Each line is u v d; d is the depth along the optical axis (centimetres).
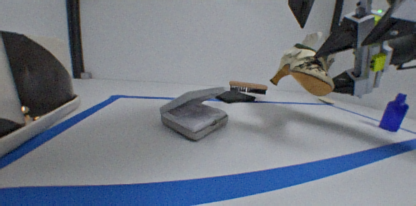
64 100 19.4
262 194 10.3
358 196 10.2
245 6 58.0
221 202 9.4
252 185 11.1
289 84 75.3
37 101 15.9
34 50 14.8
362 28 16.2
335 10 67.7
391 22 12.4
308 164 14.3
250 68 67.0
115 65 52.9
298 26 66.5
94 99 27.8
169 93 40.5
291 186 11.2
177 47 56.6
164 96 36.5
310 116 32.4
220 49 61.0
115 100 28.7
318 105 46.5
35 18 31.5
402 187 11.2
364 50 18.8
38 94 15.9
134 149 14.0
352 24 16.7
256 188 10.8
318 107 43.3
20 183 8.0
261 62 67.4
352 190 10.9
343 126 27.5
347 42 18.1
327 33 71.8
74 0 41.3
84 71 50.4
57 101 18.3
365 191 10.7
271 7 60.6
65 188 8.4
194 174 11.7
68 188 8.5
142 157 13.0
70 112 20.2
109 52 51.0
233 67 64.8
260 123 24.9
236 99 37.1
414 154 17.5
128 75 55.2
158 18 51.8
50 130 14.7
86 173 10.1
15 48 13.3
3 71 10.3
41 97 16.2
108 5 46.4
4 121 10.2
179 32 55.1
